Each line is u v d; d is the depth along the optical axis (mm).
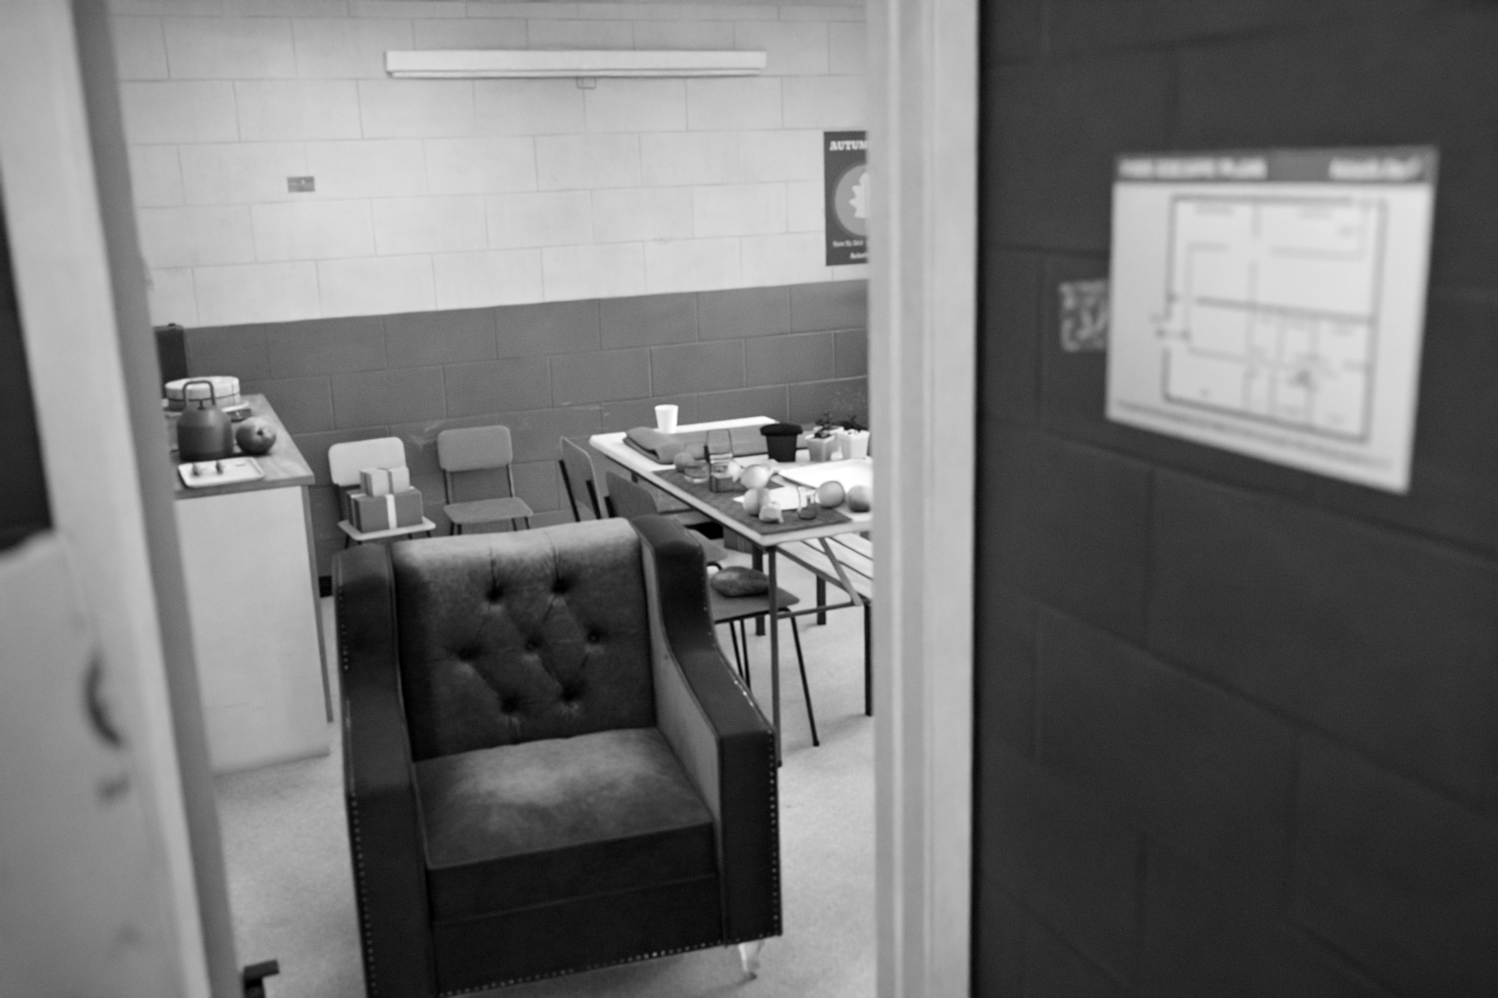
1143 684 1628
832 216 6246
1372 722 1318
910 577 1954
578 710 3257
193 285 5241
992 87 1756
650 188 5881
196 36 5069
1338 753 1362
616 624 3269
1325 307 1303
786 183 6127
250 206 5263
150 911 1009
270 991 2977
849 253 6319
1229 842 1525
